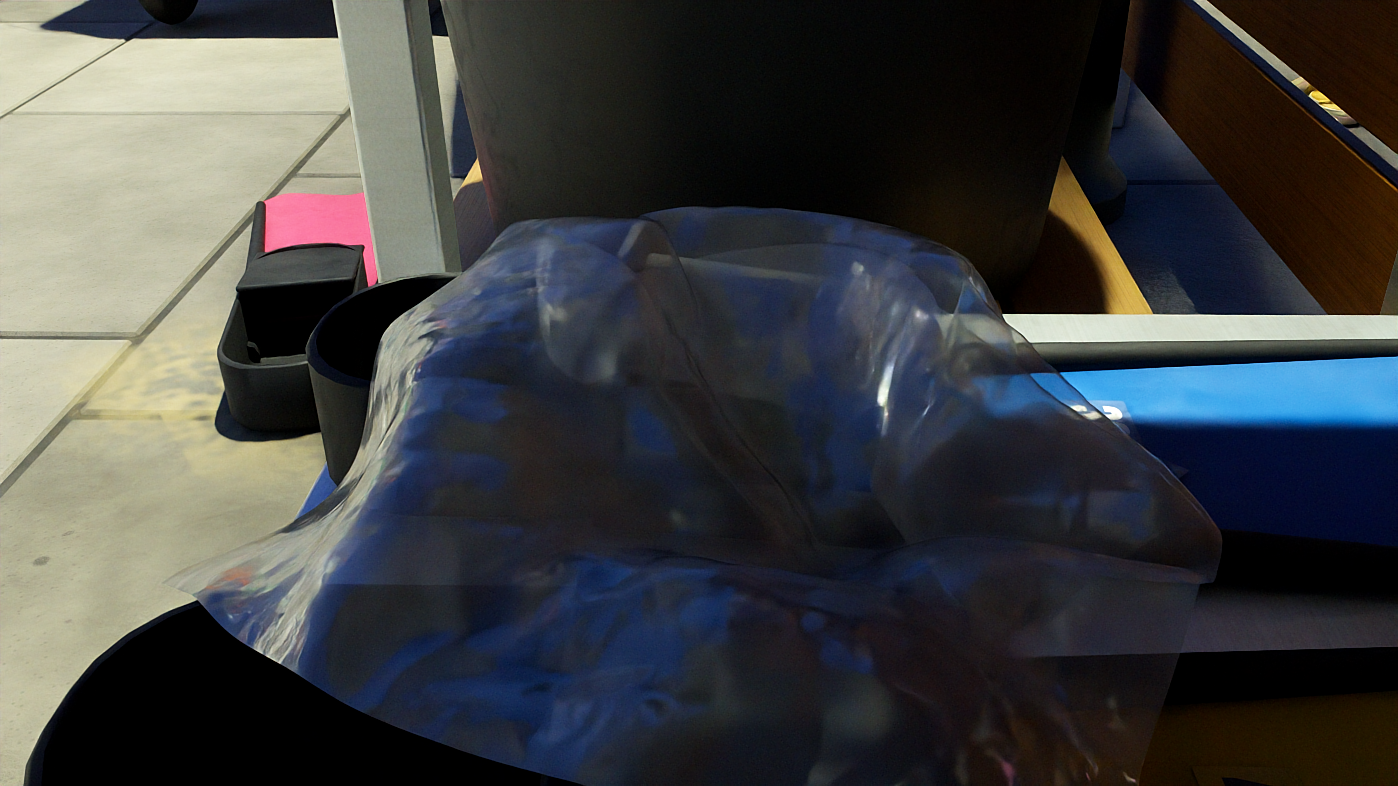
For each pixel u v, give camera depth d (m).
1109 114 1.332
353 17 0.585
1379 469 0.517
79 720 0.339
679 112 0.753
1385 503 0.496
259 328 1.159
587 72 0.762
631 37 0.735
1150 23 1.335
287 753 0.397
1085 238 1.032
